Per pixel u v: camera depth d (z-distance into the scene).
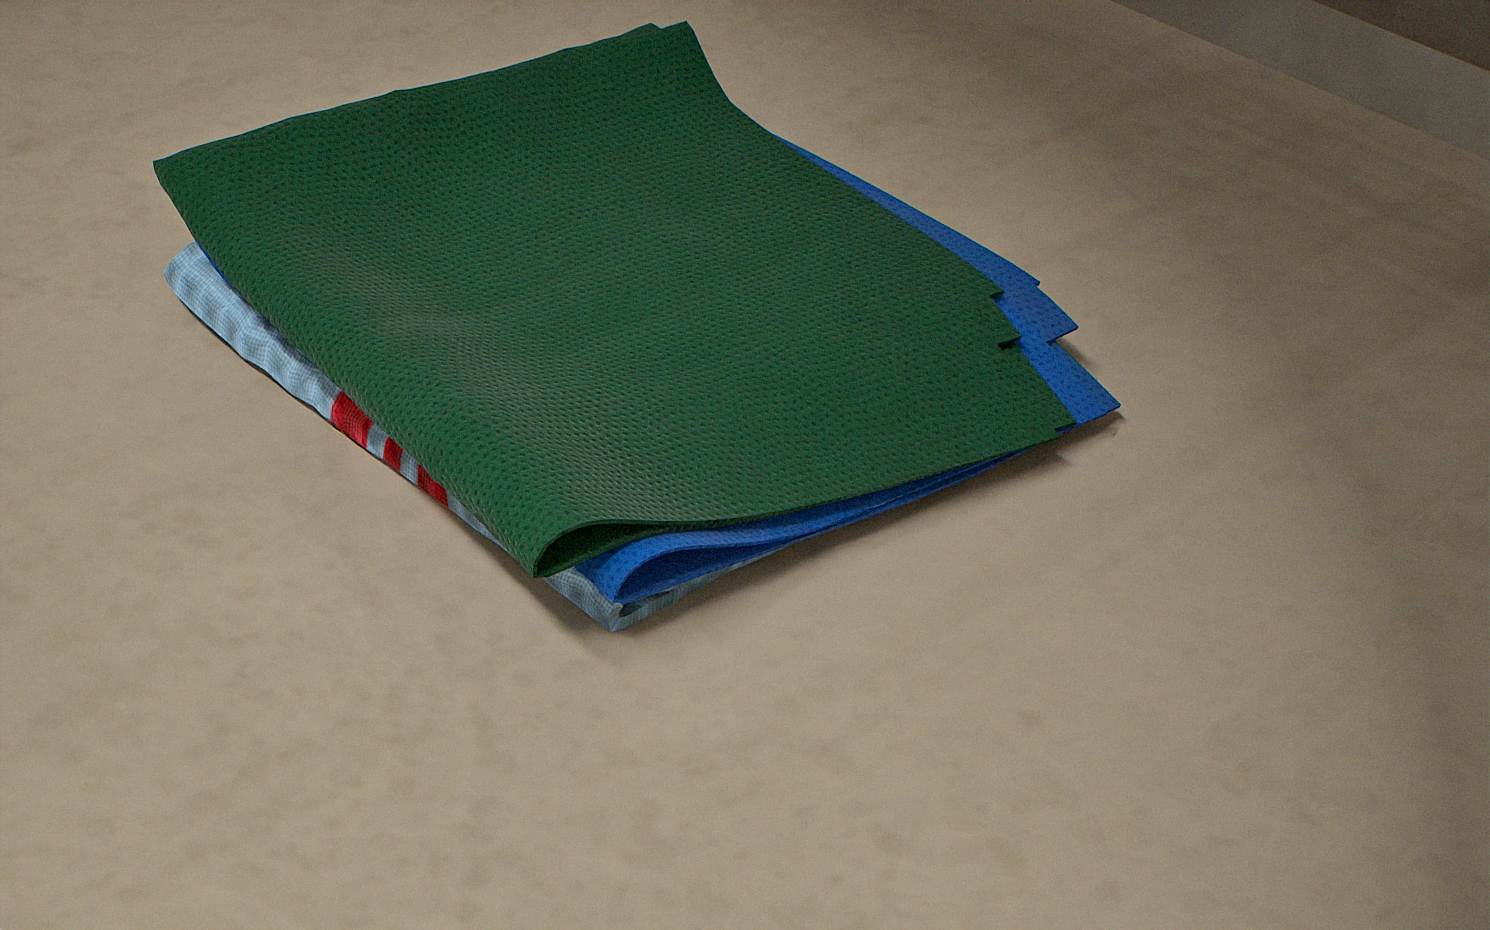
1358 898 0.372
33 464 0.449
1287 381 0.465
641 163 0.485
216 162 0.466
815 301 0.451
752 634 0.415
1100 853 0.379
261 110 0.537
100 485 0.445
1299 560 0.428
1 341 0.476
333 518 0.438
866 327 0.446
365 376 0.426
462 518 0.435
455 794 0.389
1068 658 0.411
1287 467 0.447
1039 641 0.414
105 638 0.415
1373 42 0.538
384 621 0.418
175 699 0.405
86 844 0.381
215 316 0.472
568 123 0.488
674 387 0.432
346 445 0.453
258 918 0.370
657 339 0.443
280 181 0.466
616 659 0.411
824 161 0.499
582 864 0.378
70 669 0.410
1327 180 0.515
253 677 0.408
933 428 0.436
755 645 0.413
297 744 0.397
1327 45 0.543
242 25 0.564
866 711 0.402
